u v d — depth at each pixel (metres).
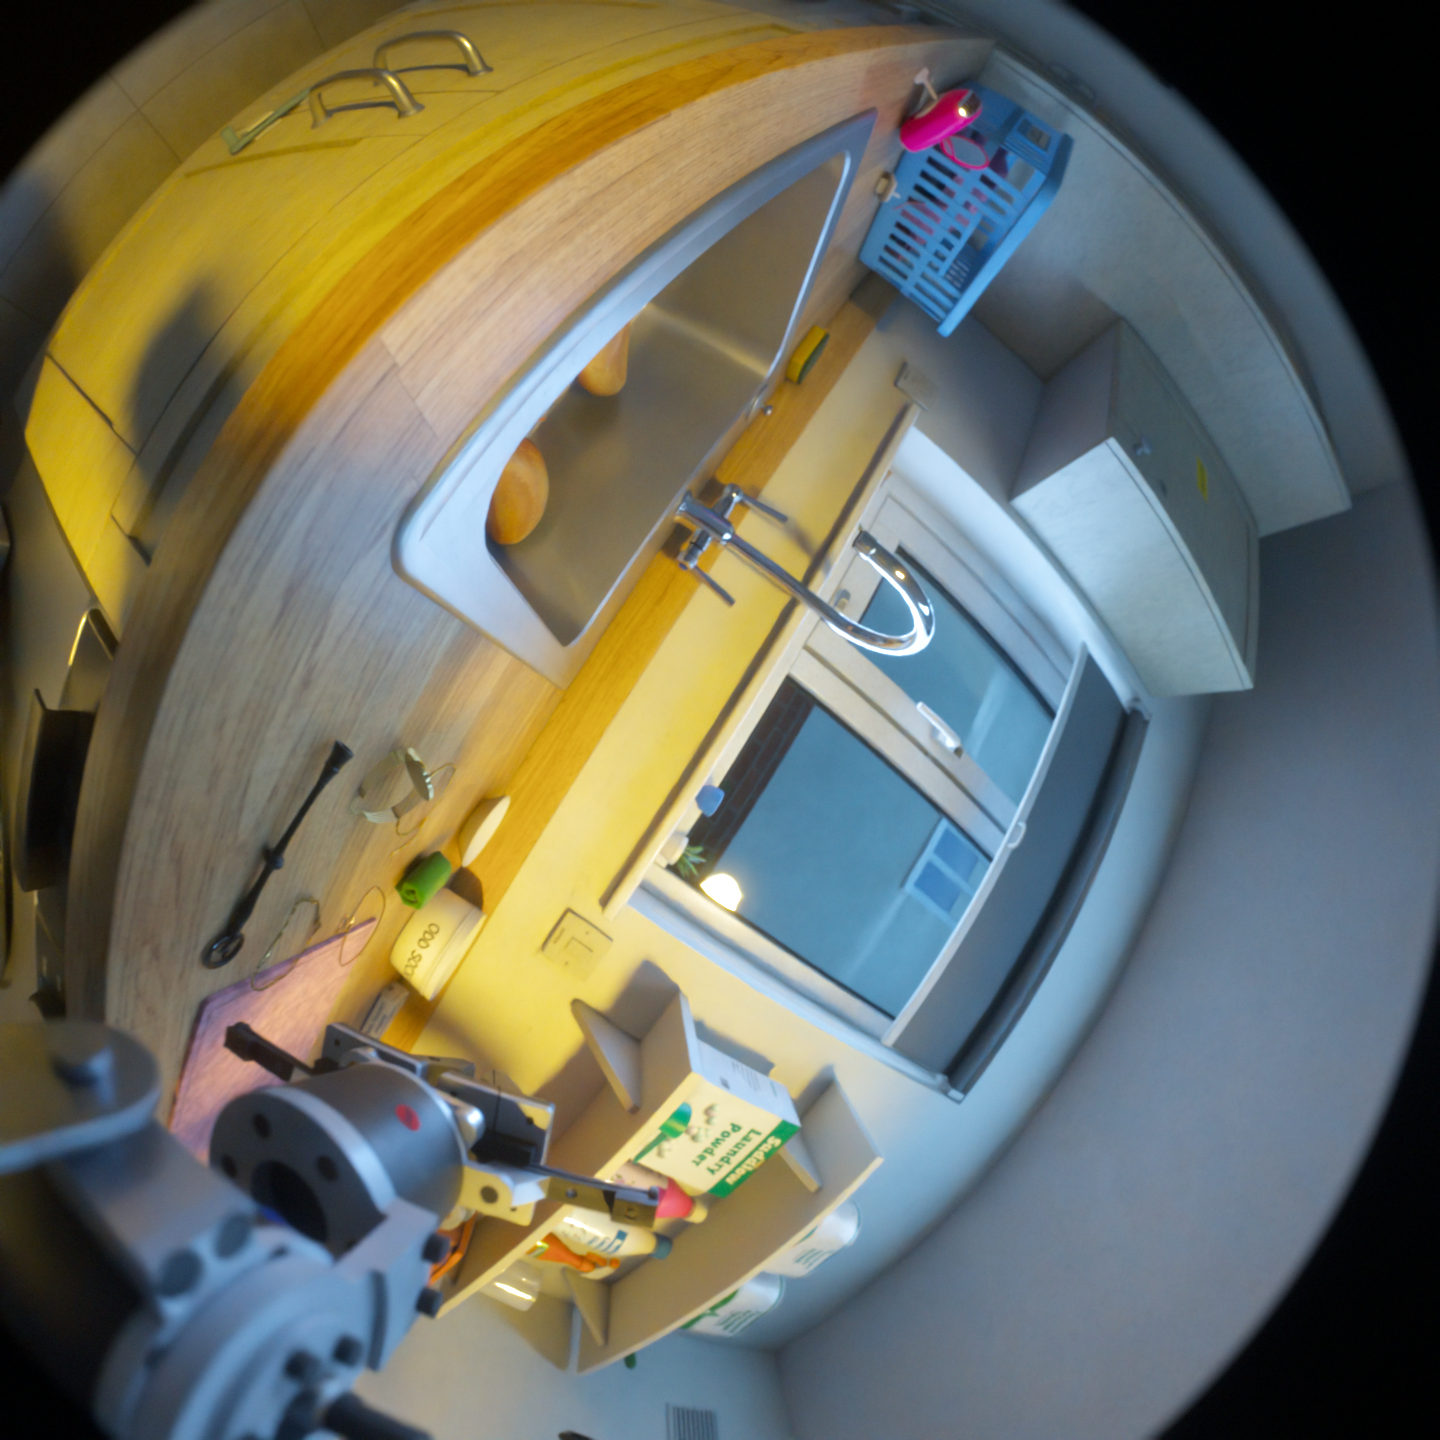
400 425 0.131
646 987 0.726
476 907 0.636
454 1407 0.367
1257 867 0.429
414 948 0.551
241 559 0.104
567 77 0.127
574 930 0.711
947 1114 0.728
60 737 0.131
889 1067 0.727
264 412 0.095
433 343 0.117
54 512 0.145
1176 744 0.702
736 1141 0.582
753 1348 0.753
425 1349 0.467
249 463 0.096
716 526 0.598
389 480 0.145
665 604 0.693
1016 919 0.762
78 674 0.141
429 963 0.548
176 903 0.136
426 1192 0.083
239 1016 0.217
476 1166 0.108
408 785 0.337
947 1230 0.705
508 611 0.322
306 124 0.127
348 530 0.142
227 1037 0.125
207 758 0.129
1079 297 0.432
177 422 0.135
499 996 0.730
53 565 0.144
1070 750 0.752
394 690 0.243
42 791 0.125
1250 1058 0.271
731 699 0.715
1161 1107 0.423
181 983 0.153
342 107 0.127
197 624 0.100
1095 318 0.440
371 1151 0.075
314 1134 0.069
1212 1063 0.357
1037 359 0.647
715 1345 0.745
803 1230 0.520
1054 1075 0.724
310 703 0.177
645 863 0.692
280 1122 0.069
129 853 0.103
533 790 0.701
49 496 0.137
